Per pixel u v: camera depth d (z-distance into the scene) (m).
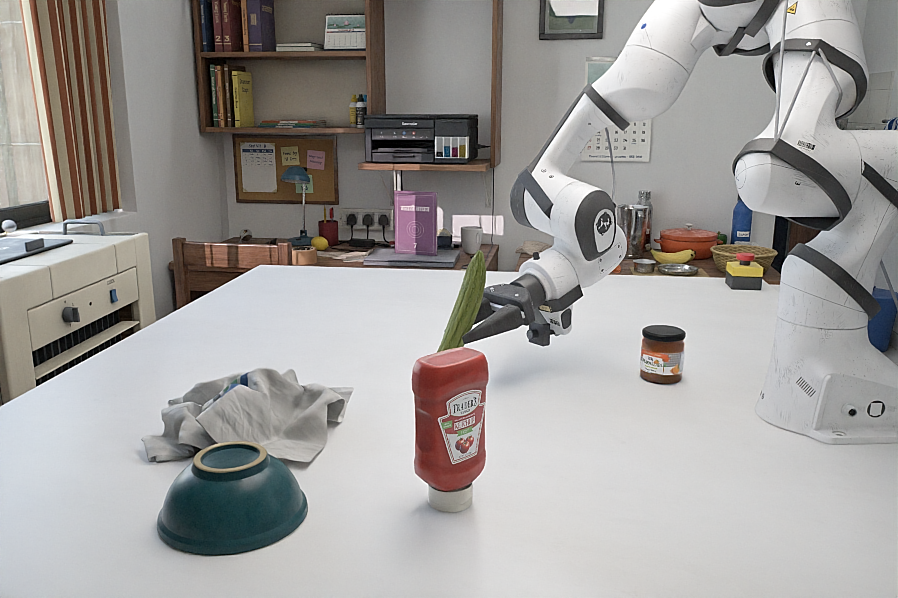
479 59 3.094
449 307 1.682
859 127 4.969
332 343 1.426
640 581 0.715
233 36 3.027
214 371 1.275
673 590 0.702
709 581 0.716
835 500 0.864
